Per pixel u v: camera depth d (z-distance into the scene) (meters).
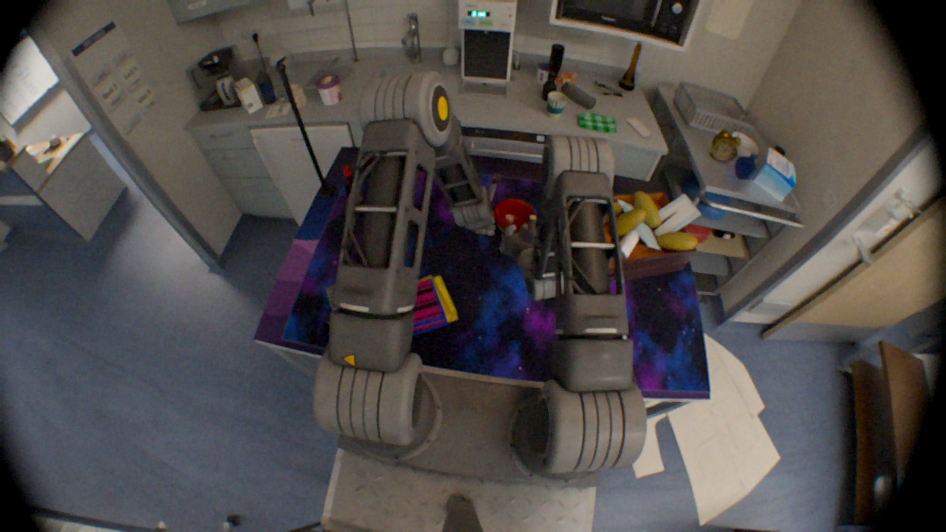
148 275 2.050
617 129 1.374
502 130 1.425
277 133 1.524
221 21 1.514
